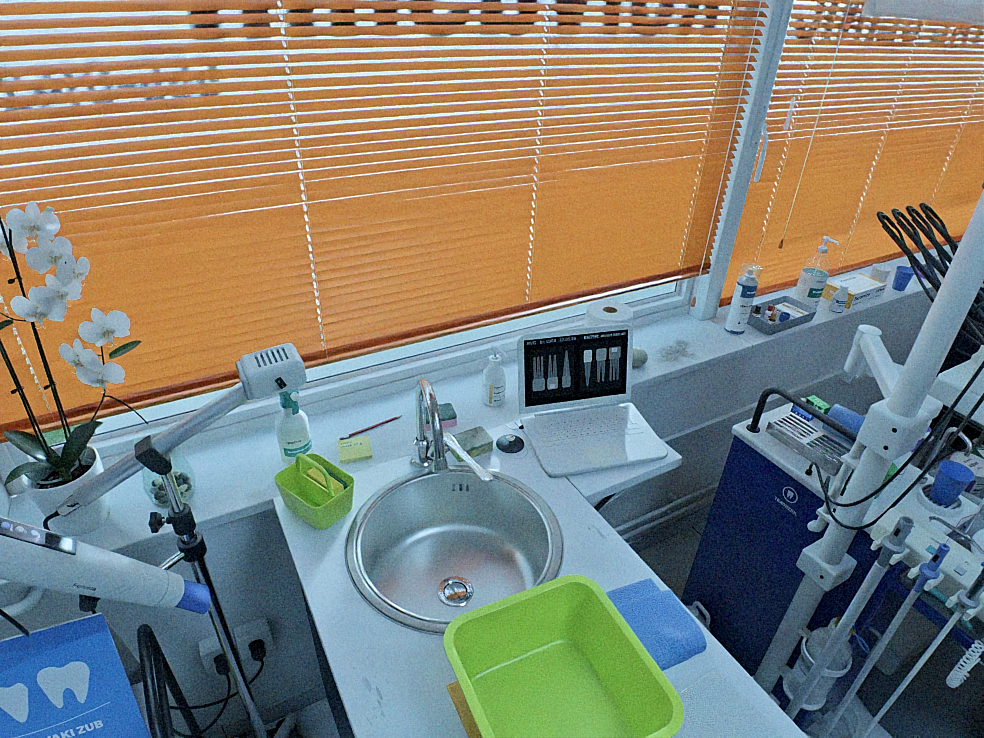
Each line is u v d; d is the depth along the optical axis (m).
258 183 1.183
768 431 1.564
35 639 0.977
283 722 1.661
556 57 1.456
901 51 1.924
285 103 1.149
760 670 1.615
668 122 1.604
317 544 1.181
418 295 1.489
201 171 1.134
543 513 1.264
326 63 1.219
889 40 2.005
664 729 0.777
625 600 1.083
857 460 1.266
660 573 2.242
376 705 0.919
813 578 1.373
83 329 1.016
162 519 1.065
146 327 1.215
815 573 1.365
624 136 1.553
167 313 1.222
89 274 1.116
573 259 1.684
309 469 1.302
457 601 1.273
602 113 1.598
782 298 2.178
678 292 2.101
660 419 1.960
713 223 1.880
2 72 0.914
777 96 1.766
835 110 1.909
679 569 2.260
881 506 1.349
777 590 1.594
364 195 1.315
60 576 0.882
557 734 0.885
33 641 0.977
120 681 1.056
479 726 0.775
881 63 1.922
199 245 1.188
